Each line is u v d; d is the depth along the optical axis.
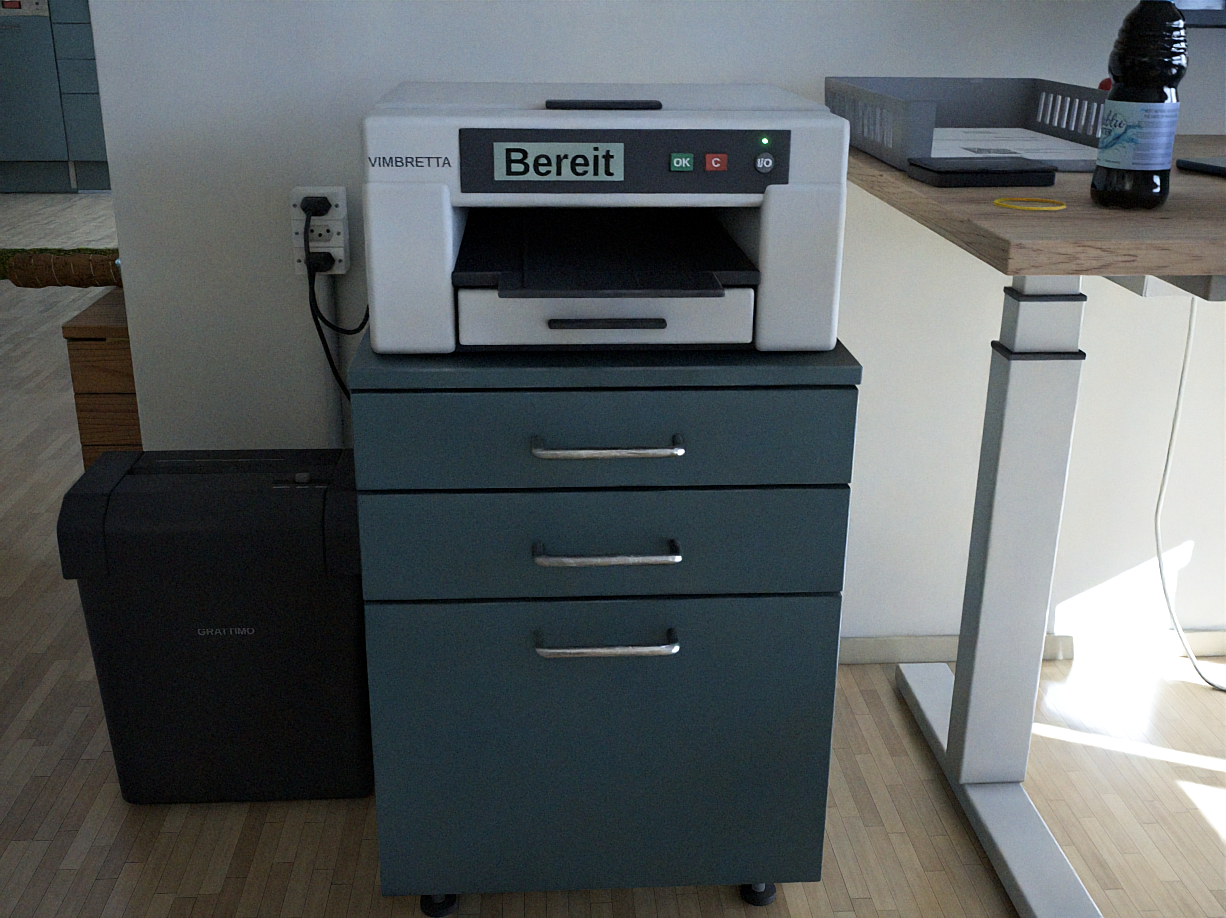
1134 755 1.608
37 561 2.112
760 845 1.247
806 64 1.543
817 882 1.372
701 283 1.031
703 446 1.102
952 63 1.553
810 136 1.047
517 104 1.100
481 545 1.120
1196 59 1.571
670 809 1.226
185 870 1.380
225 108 1.516
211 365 1.621
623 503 1.115
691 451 1.103
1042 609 1.410
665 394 1.084
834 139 1.049
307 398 1.643
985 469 1.381
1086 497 1.763
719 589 1.150
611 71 1.531
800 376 1.086
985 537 1.383
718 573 1.144
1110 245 0.879
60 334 3.476
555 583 1.137
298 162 1.543
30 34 5.524
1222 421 1.738
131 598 1.384
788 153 1.049
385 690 1.163
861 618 1.804
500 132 1.029
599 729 1.191
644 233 1.240
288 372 1.630
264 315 1.603
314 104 1.521
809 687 1.190
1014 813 1.432
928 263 1.636
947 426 1.714
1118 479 1.757
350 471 1.442
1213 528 1.792
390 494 1.100
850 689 1.753
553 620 1.150
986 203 1.026
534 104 1.101
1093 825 1.472
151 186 1.541
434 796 1.204
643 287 1.015
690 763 1.210
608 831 1.230
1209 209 1.009
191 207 1.553
